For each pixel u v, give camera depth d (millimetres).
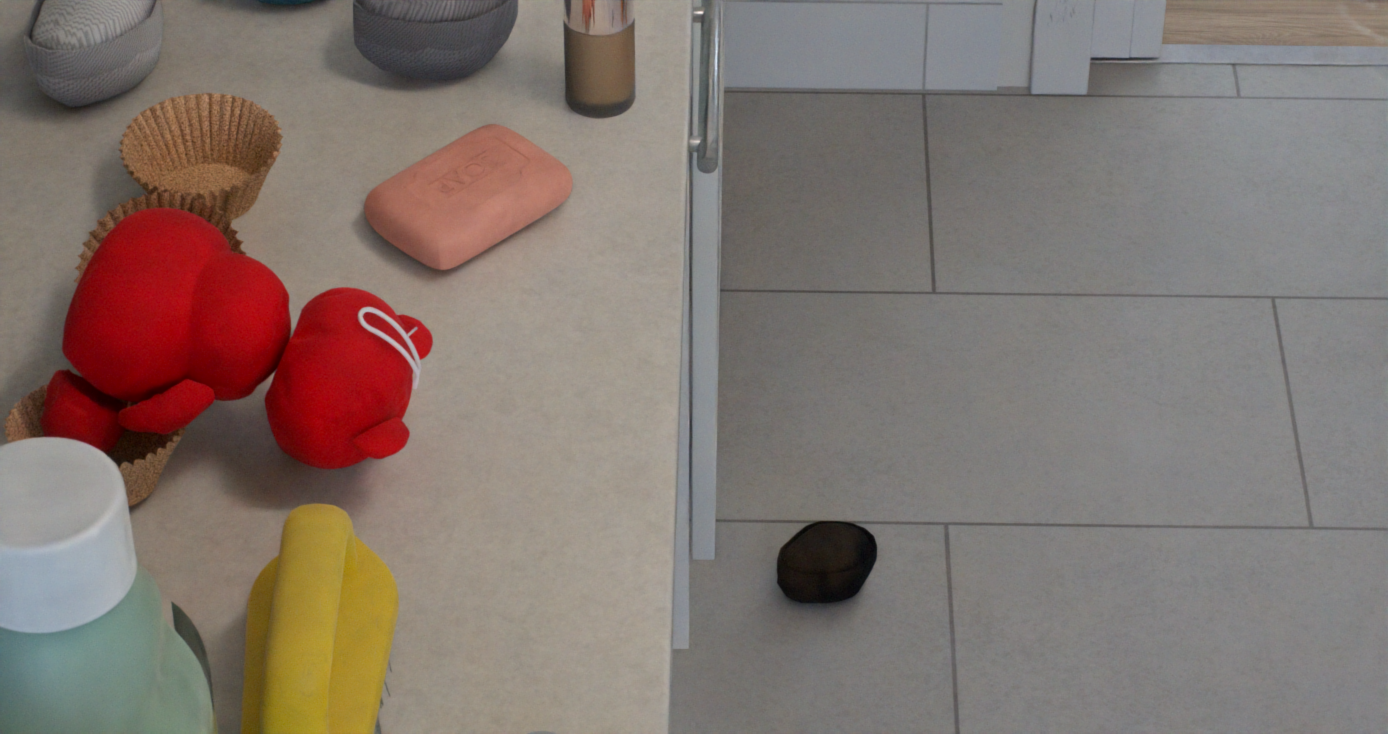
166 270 1543
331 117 1800
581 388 1640
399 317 1603
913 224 3229
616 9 1760
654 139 1787
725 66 3373
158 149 1756
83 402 1556
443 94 1816
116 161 1771
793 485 2958
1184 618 2840
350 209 1742
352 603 1478
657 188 1756
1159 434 3009
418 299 1689
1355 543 2907
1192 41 3451
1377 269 3181
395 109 1805
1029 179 3281
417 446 1609
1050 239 3213
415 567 1548
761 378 3063
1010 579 2873
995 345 3098
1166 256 3194
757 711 2759
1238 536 2913
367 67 1833
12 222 1733
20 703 1167
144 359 1537
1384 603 2854
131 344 1534
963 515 2931
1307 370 3074
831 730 2744
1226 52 3432
